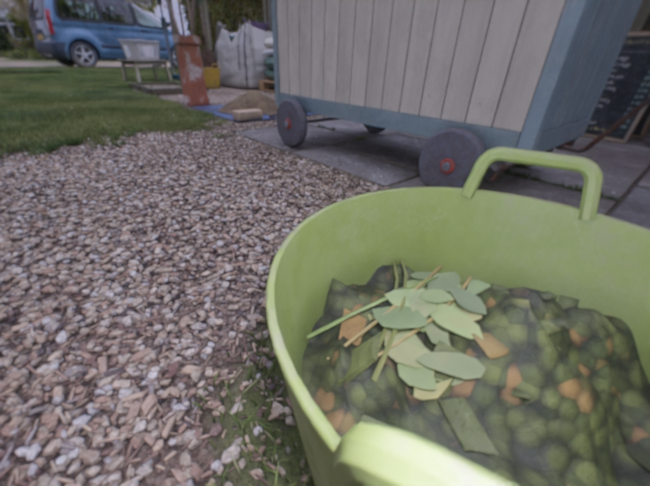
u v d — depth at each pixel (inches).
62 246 32.85
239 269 30.36
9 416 17.29
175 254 31.51
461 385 10.40
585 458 9.38
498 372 10.04
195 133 79.06
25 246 31.60
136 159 58.93
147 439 16.33
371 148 71.48
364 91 53.54
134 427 17.02
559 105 38.72
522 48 35.54
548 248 15.28
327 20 54.62
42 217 37.67
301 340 12.48
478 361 10.16
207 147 67.64
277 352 6.86
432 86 44.59
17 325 23.36
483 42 38.21
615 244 13.40
